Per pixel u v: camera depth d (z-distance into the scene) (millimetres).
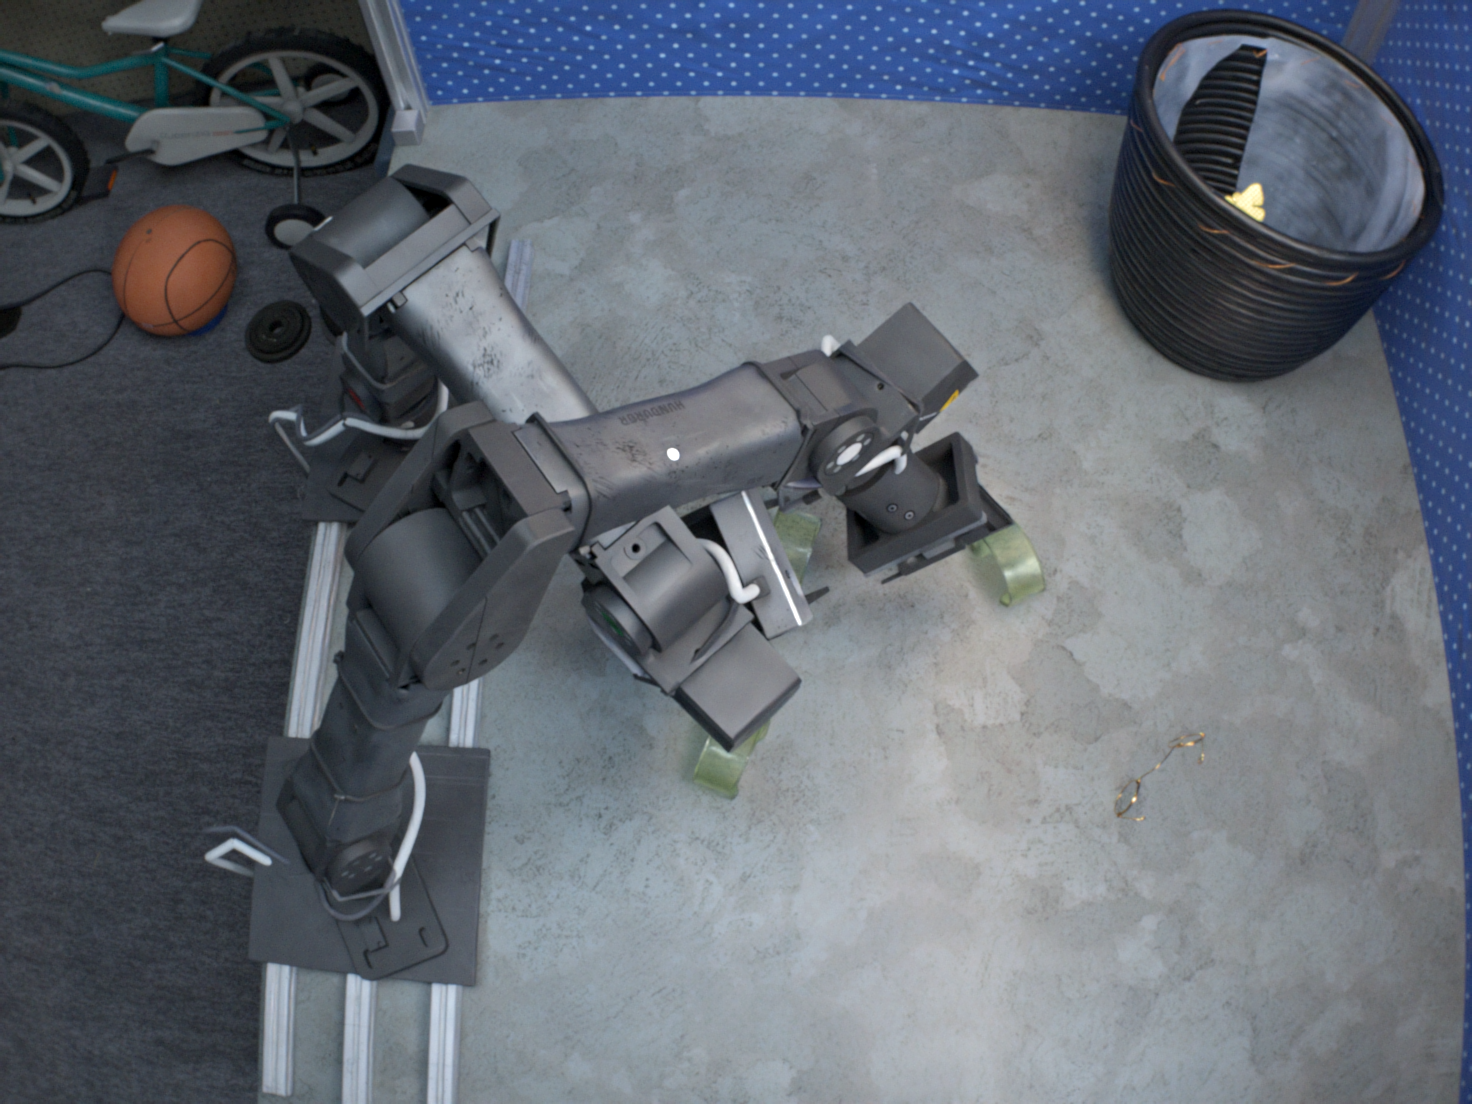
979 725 929
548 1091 823
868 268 1102
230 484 1898
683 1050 835
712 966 860
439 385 863
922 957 859
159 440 1937
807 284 1096
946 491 822
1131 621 960
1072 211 1128
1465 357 896
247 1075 1516
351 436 1015
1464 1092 764
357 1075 808
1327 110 956
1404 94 950
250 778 1700
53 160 2240
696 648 684
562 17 1088
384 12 1034
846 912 874
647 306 1090
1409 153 867
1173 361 1058
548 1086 824
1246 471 1012
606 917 877
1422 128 855
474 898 858
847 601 973
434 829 879
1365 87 896
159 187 2177
